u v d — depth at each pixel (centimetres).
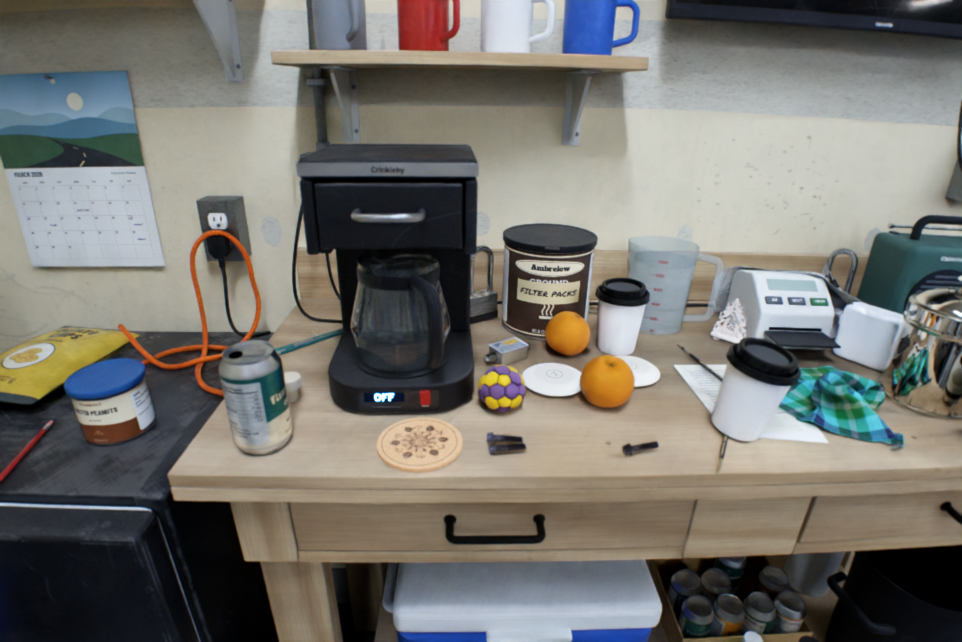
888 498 66.2
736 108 95.6
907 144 98.7
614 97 94.5
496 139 97.0
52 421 77.5
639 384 74.7
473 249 60.5
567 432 65.6
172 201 99.8
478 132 96.4
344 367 70.4
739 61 92.3
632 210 102.9
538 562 93.7
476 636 87.2
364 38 81.3
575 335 80.6
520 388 67.3
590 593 87.8
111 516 61.9
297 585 75.0
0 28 86.5
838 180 101.3
